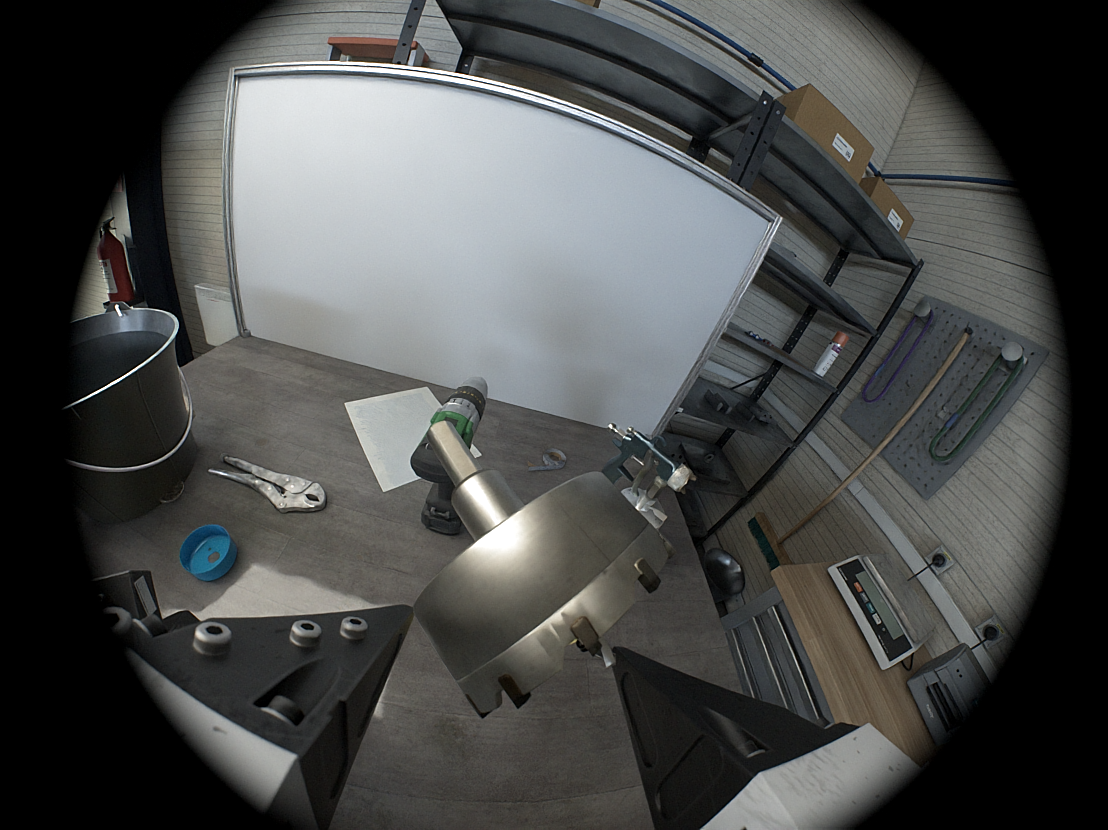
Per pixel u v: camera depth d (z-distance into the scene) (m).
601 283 0.621
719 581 1.476
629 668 0.072
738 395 1.559
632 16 0.626
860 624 0.489
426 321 0.650
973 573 0.437
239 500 0.315
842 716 0.316
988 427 0.490
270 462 0.389
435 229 0.532
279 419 0.463
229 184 0.375
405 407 0.637
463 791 0.175
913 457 0.743
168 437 0.237
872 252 0.905
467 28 0.522
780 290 1.325
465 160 0.457
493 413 0.737
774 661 0.557
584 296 0.638
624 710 0.064
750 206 0.509
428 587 0.059
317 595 0.283
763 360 1.575
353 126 0.382
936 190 0.631
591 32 0.475
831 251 1.180
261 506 0.329
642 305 0.653
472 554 0.059
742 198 0.491
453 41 0.660
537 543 0.061
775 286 1.313
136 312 0.217
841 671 0.391
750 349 1.533
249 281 0.526
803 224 1.114
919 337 0.738
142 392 0.181
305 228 0.485
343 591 0.304
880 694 0.340
